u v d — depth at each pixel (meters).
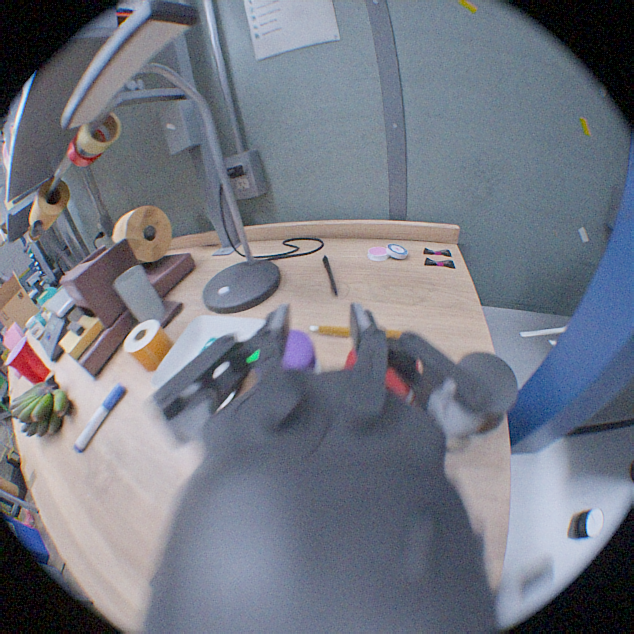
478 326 0.273
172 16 0.057
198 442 0.061
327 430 0.065
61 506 0.123
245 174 0.477
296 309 0.360
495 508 0.118
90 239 0.934
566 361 0.140
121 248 0.339
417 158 0.389
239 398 0.078
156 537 0.131
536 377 0.190
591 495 0.110
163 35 0.077
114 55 0.068
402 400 0.075
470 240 0.468
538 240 0.386
